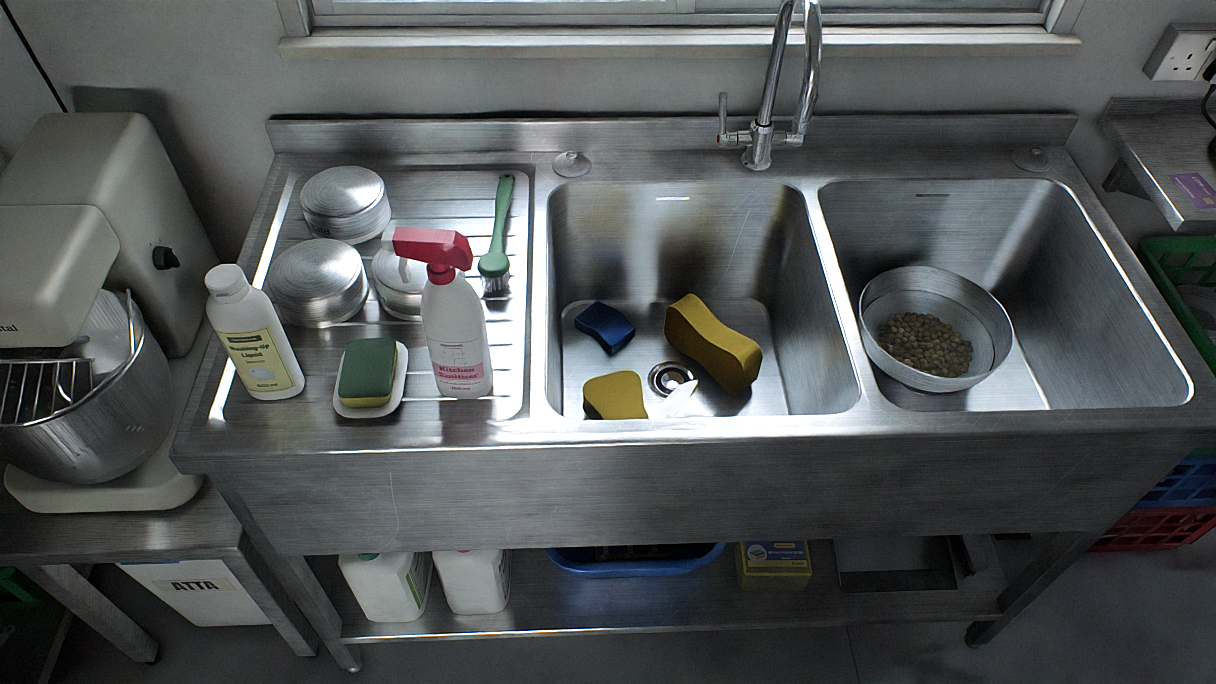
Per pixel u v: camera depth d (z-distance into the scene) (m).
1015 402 1.447
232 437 1.035
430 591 1.631
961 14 1.326
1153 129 1.419
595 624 1.596
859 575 1.666
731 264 1.527
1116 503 1.241
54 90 1.279
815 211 1.338
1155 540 1.952
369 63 1.317
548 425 1.057
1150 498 1.775
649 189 1.390
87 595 1.471
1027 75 1.388
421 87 1.355
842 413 1.079
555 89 1.369
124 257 1.207
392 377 1.075
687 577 1.662
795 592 1.646
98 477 1.211
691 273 1.539
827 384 1.236
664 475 1.117
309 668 1.724
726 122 1.350
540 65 1.333
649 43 1.284
